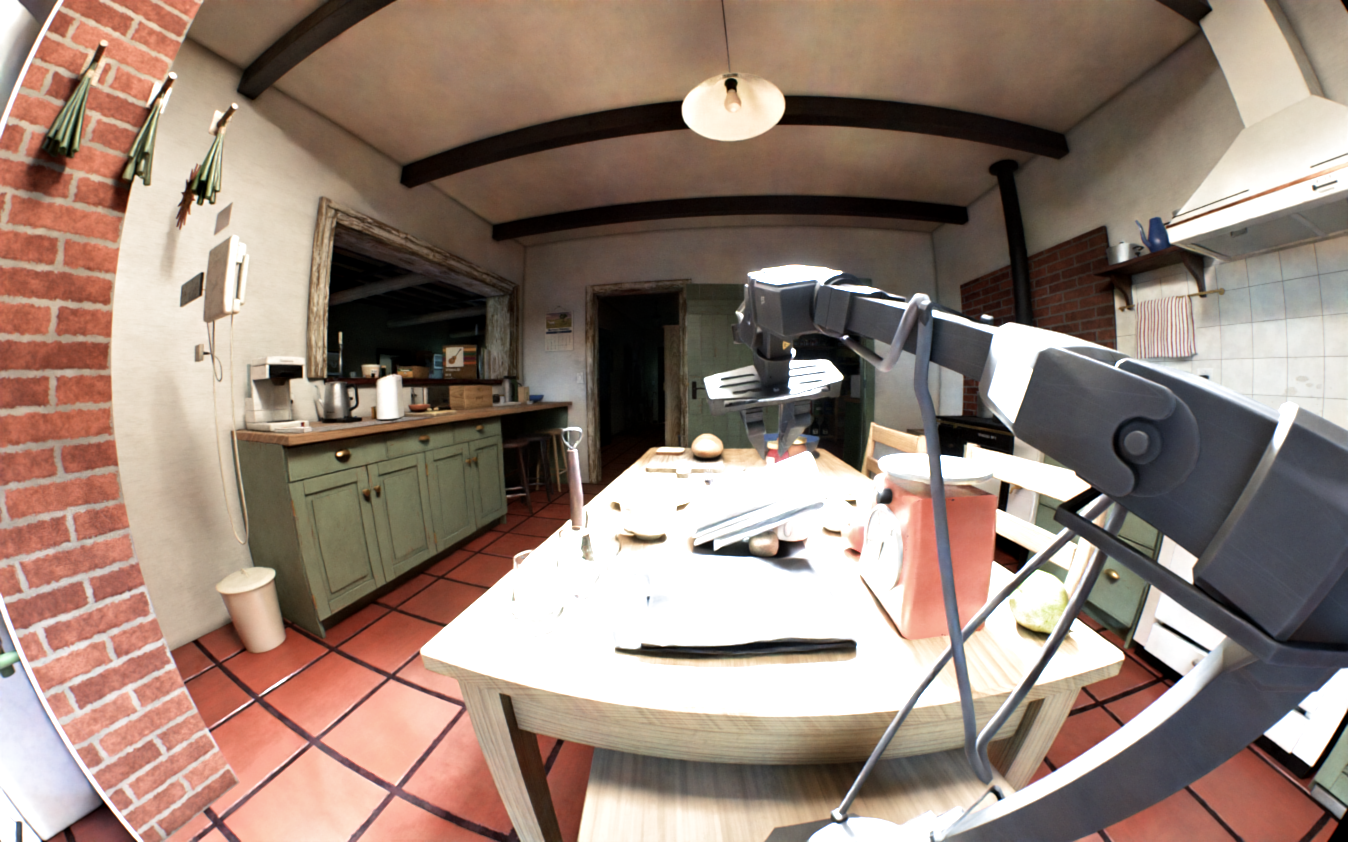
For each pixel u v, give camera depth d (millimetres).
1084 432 61
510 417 3651
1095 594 955
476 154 1908
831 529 649
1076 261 1457
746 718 266
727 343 3434
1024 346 81
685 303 3587
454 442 2065
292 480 1052
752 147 2131
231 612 837
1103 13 541
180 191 750
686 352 3619
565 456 3692
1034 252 1821
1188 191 685
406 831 482
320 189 1448
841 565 524
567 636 376
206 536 953
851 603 418
